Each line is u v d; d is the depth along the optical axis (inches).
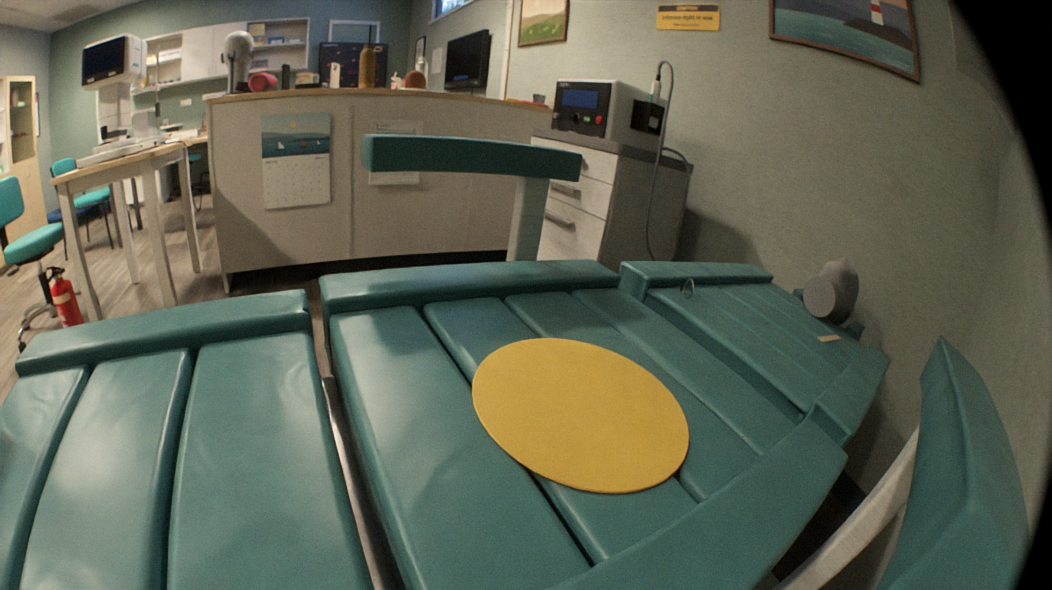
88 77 32.04
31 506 7.52
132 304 63.07
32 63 73.30
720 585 6.94
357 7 139.58
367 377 14.45
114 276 74.53
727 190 46.18
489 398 13.73
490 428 12.47
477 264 22.98
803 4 19.69
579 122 47.21
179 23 112.01
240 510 9.37
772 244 40.97
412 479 10.72
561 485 10.82
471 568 8.51
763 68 32.19
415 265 83.62
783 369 17.20
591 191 46.40
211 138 52.39
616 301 22.12
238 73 53.58
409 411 13.09
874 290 26.40
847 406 13.20
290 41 133.69
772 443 12.15
